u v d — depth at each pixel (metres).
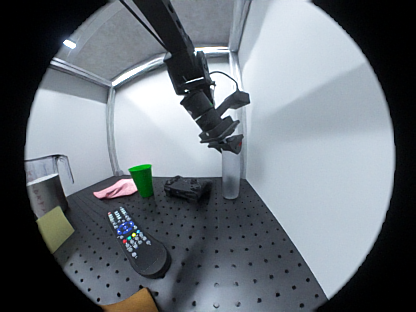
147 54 0.816
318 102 0.055
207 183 0.268
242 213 0.184
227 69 0.314
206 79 0.137
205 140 0.215
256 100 0.220
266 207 0.188
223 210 0.201
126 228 0.103
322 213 0.051
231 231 0.139
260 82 0.175
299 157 0.102
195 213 0.195
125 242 0.077
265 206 0.192
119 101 0.362
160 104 0.364
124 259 0.058
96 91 0.226
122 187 0.261
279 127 0.146
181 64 0.107
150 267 0.054
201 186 0.248
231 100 0.205
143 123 0.386
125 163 0.440
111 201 0.190
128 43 0.451
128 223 0.116
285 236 0.098
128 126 0.392
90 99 0.206
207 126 0.183
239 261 0.080
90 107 0.222
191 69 0.120
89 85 0.167
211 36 0.700
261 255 0.081
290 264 0.050
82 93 0.146
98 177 0.308
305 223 0.072
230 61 0.275
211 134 0.181
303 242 0.062
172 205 0.222
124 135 0.404
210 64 0.312
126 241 0.079
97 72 0.580
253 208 0.194
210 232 0.141
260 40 0.100
